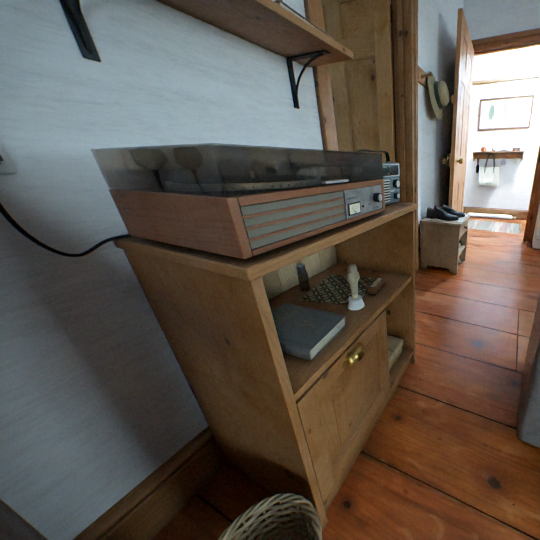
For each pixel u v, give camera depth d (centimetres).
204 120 62.9
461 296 178.0
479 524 65.9
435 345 130.5
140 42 51.0
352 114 180.1
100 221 49.5
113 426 55.5
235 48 67.0
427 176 216.8
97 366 51.9
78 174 46.2
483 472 77.0
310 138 94.4
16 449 44.3
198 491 72.5
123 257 53.2
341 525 65.8
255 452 63.8
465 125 255.0
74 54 44.0
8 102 39.1
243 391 52.6
